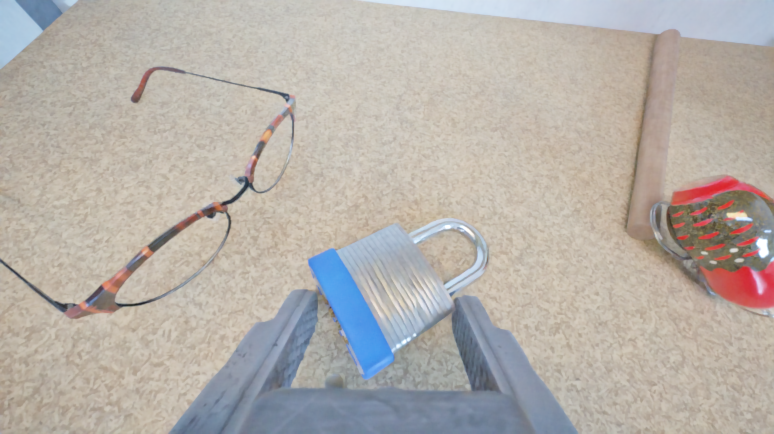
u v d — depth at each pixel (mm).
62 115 178
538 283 158
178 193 160
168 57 218
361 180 180
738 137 253
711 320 159
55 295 127
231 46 234
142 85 177
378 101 220
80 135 172
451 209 176
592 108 249
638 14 328
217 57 225
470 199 182
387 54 254
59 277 131
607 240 178
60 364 115
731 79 307
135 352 120
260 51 235
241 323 130
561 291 157
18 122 172
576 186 199
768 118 275
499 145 211
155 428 108
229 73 217
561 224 180
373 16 286
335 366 126
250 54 231
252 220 157
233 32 244
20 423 105
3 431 103
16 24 307
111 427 107
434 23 293
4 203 145
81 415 108
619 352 144
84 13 233
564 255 169
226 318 130
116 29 228
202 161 173
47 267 133
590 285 161
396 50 259
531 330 144
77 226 144
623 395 134
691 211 147
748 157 239
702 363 146
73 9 234
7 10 296
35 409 107
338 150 190
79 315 94
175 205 156
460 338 115
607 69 287
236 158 177
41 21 279
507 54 279
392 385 125
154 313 128
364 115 210
